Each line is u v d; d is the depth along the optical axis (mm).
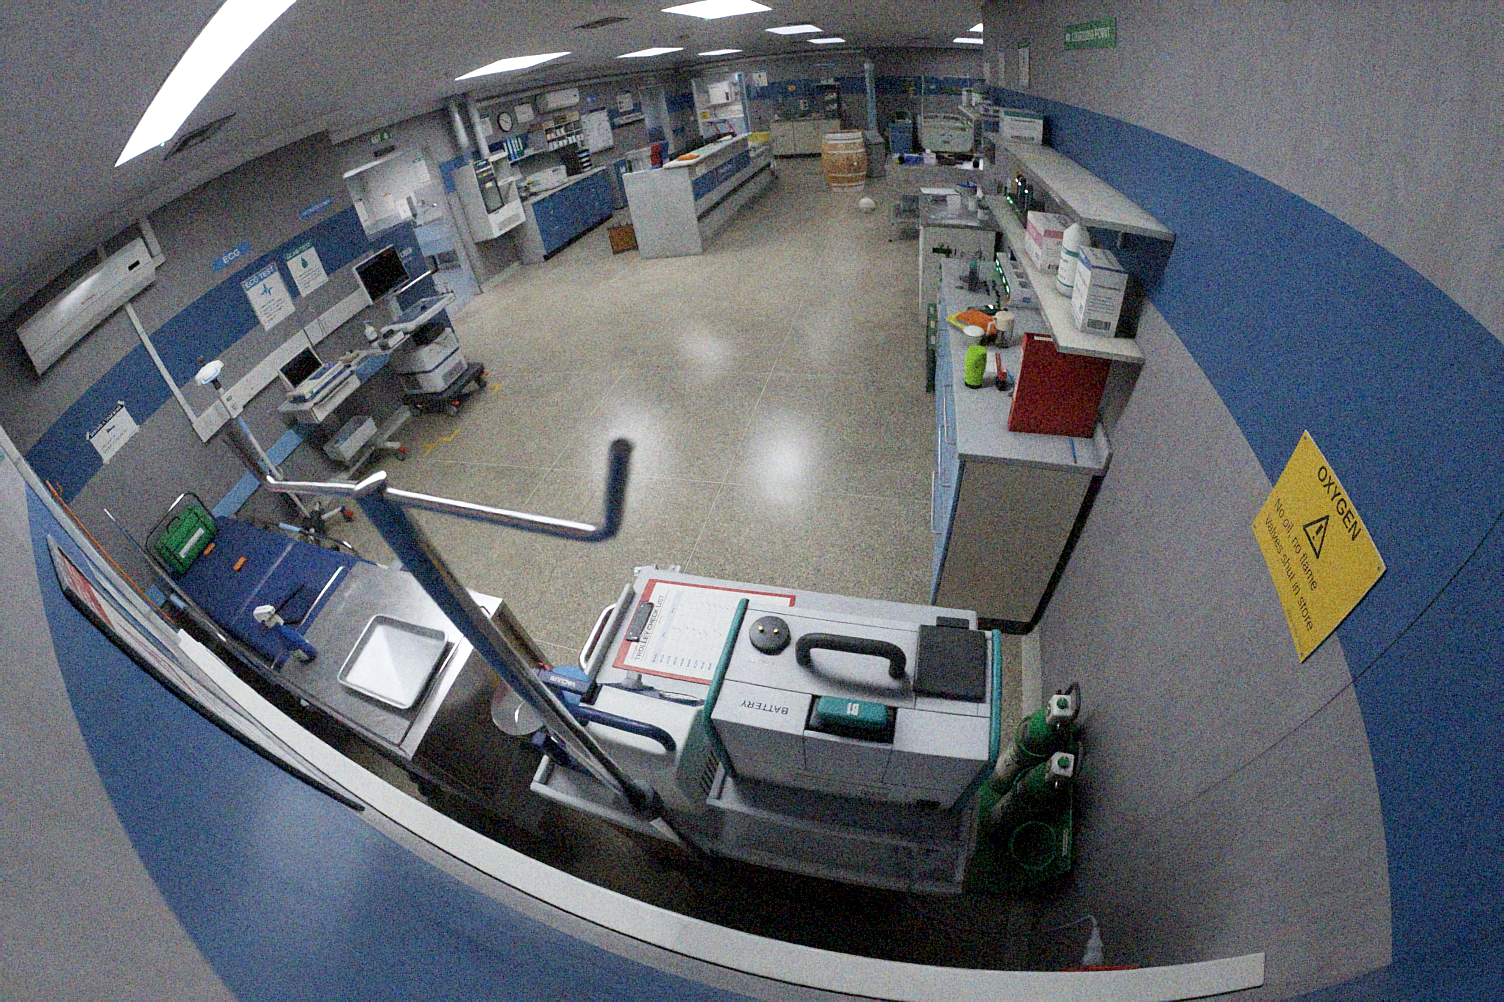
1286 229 471
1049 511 1507
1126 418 1207
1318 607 438
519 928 288
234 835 122
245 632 1675
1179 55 621
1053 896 1093
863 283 4576
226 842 109
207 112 1133
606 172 8006
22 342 982
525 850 1629
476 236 5802
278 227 2561
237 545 2128
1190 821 630
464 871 497
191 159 1559
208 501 2446
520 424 3631
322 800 383
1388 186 238
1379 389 331
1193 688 743
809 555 2446
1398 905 158
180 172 1626
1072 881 1016
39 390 1205
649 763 668
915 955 1245
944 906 1340
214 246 2138
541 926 343
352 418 3308
